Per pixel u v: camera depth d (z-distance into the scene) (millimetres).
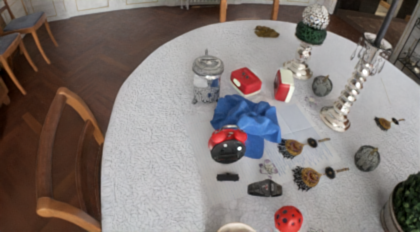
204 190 554
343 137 702
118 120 693
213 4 3430
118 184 541
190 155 625
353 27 3412
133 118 703
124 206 502
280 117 750
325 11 733
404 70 2505
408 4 4284
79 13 2984
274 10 1314
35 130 1503
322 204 535
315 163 625
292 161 628
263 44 1097
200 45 1044
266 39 1138
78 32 2614
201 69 661
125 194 524
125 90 793
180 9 3203
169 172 582
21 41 1755
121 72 2058
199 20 2951
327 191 562
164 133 671
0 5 1969
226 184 569
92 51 2300
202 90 711
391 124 760
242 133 552
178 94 797
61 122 1584
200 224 491
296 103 805
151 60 935
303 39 812
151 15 3008
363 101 846
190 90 816
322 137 697
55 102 531
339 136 705
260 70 935
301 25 802
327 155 647
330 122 723
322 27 762
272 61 992
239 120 657
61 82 1913
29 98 1737
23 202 1106
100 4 2999
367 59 564
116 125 678
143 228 470
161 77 857
